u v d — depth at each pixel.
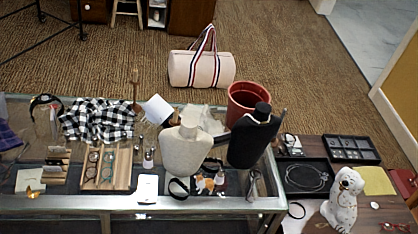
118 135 1.289
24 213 1.067
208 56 2.986
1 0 3.526
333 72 3.642
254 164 1.286
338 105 3.255
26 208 1.037
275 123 1.144
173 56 2.904
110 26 3.533
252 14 4.251
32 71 2.866
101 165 1.177
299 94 3.271
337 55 3.904
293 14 4.444
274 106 3.084
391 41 4.379
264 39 3.877
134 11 3.822
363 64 3.862
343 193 1.282
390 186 1.553
